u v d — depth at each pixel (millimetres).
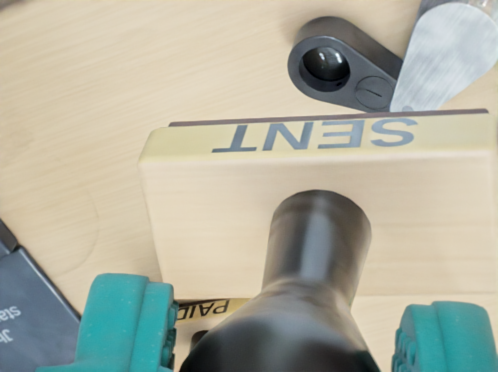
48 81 526
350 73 477
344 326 170
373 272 208
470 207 198
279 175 201
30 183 560
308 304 172
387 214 202
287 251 191
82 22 507
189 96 518
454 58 463
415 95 475
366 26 485
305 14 487
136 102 525
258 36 496
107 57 514
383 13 481
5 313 604
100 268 582
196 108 521
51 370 150
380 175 198
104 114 531
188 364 168
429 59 465
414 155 195
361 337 173
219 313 566
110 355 154
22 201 567
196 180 204
